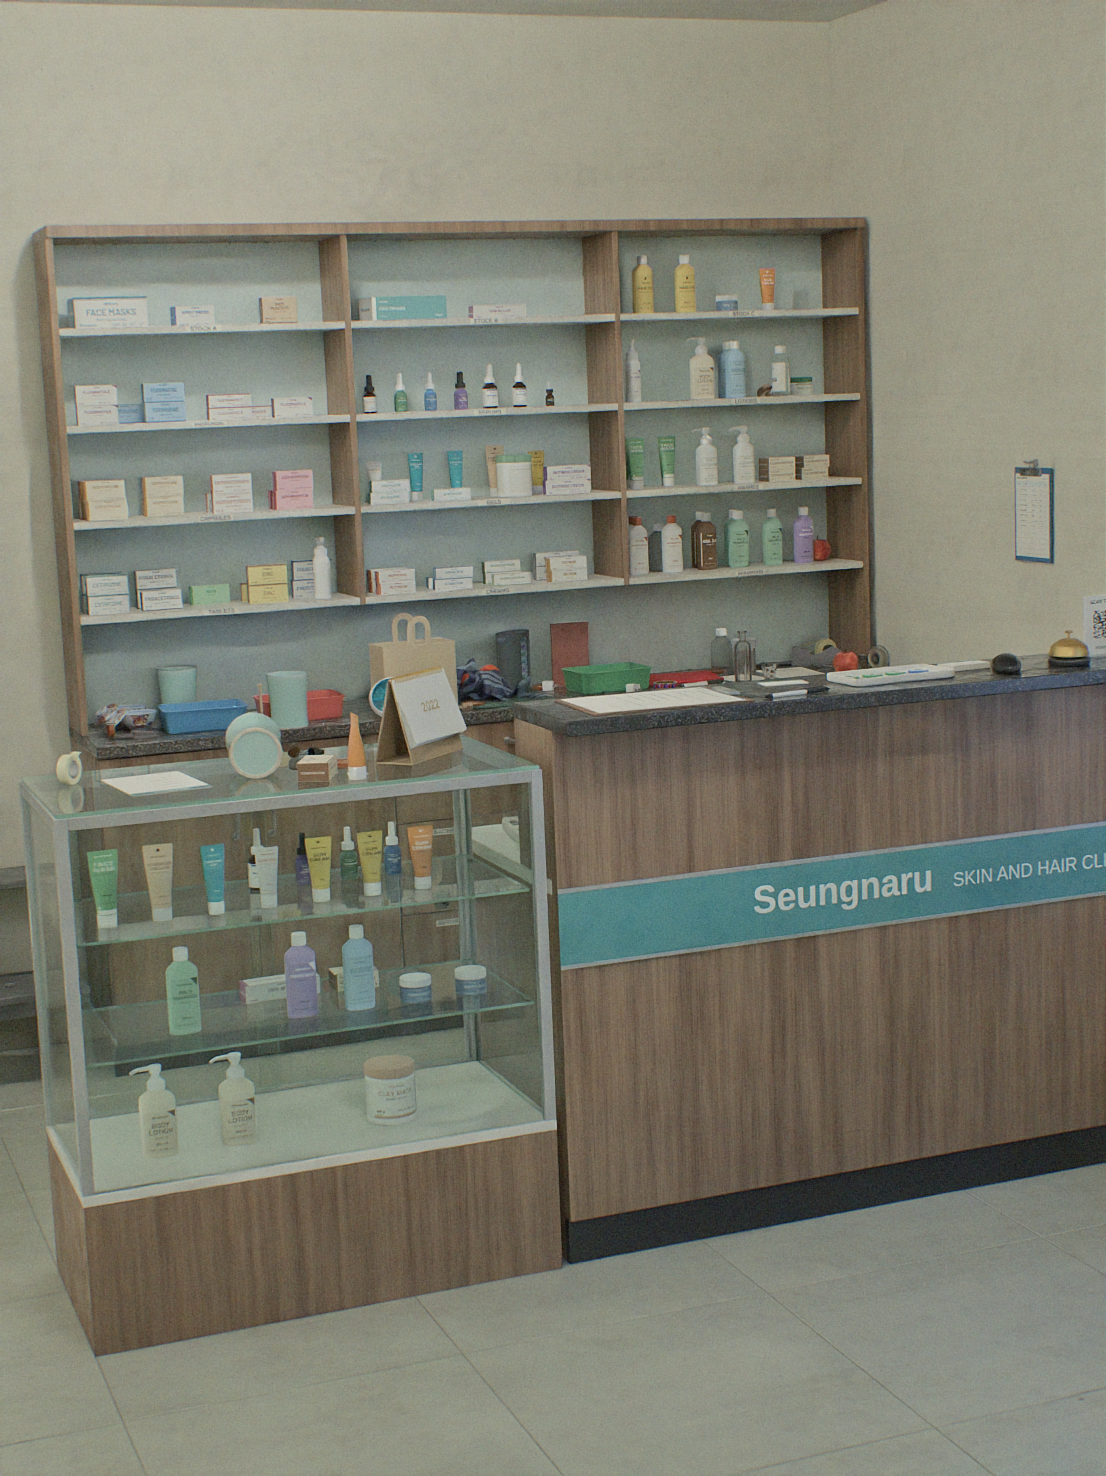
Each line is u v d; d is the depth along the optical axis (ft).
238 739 13.230
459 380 19.390
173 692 18.828
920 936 14.511
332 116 19.144
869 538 20.894
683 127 20.331
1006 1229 14.223
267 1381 12.439
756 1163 14.287
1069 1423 11.553
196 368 18.942
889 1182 14.723
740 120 20.526
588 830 13.545
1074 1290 13.231
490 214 19.773
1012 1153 15.053
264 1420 11.964
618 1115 13.878
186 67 18.641
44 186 18.351
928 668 14.599
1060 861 14.818
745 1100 14.196
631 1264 13.898
